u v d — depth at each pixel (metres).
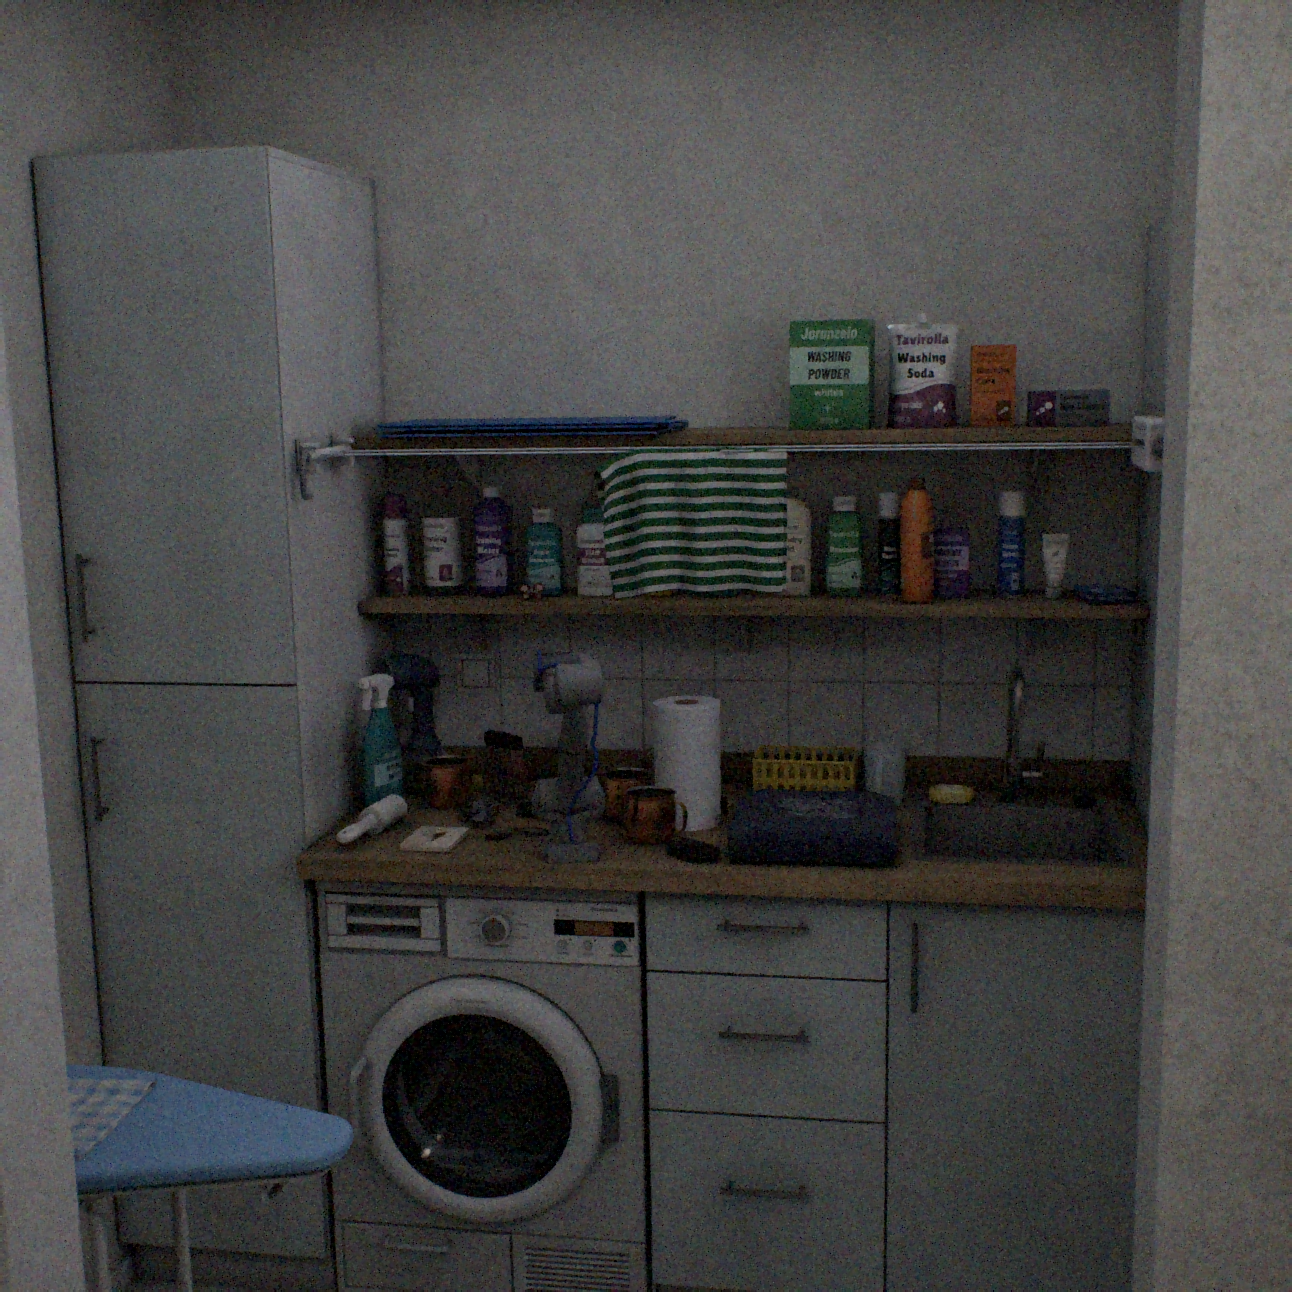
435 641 3.507
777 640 3.381
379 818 3.098
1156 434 2.695
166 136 3.387
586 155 3.276
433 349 3.399
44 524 2.938
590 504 3.401
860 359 3.099
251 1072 3.115
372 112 3.333
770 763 3.395
